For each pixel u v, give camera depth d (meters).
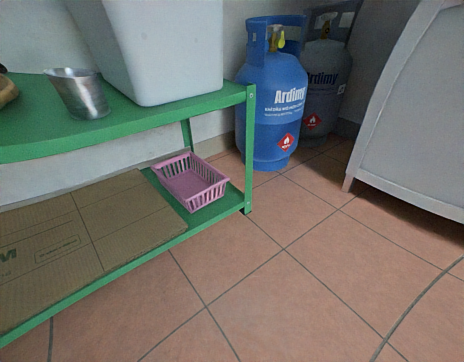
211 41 0.556
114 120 0.494
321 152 1.261
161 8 0.470
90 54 0.773
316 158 1.216
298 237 0.824
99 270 0.647
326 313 0.630
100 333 0.615
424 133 0.708
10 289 0.633
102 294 0.687
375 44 1.123
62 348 0.607
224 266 0.742
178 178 0.986
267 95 0.891
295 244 0.801
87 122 0.487
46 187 0.878
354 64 1.207
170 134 1.062
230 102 0.617
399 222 0.870
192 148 1.139
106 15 0.456
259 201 0.971
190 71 0.562
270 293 0.673
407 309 0.649
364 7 1.123
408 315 0.639
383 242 0.803
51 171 0.861
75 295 0.623
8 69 0.715
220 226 0.870
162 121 0.530
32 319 0.593
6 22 0.691
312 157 1.224
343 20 1.189
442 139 0.690
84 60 0.771
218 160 1.224
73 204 0.854
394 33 1.073
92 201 0.863
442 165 0.711
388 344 0.592
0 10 0.684
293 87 0.887
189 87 0.580
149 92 0.530
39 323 0.608
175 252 0.787
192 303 0.656
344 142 1.338
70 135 0.442
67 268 0.658
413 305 0.657
